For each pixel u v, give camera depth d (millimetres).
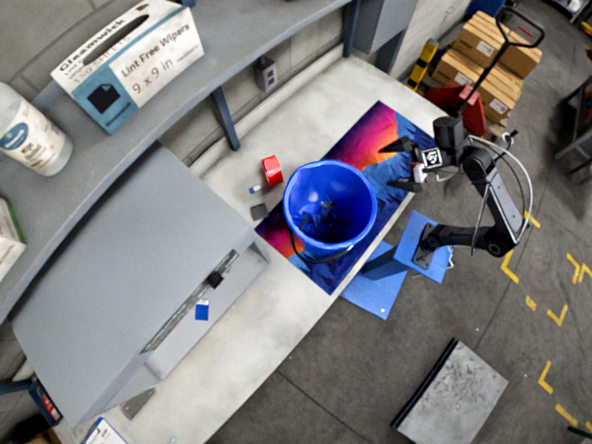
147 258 496
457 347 1572
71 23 356
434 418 1428
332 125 1134
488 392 1459
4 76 312
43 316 452
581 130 1916
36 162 311
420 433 1401
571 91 2532
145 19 379
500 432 1427
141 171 556
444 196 2008
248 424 1517
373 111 1160
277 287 929
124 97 352
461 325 1701
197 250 502
